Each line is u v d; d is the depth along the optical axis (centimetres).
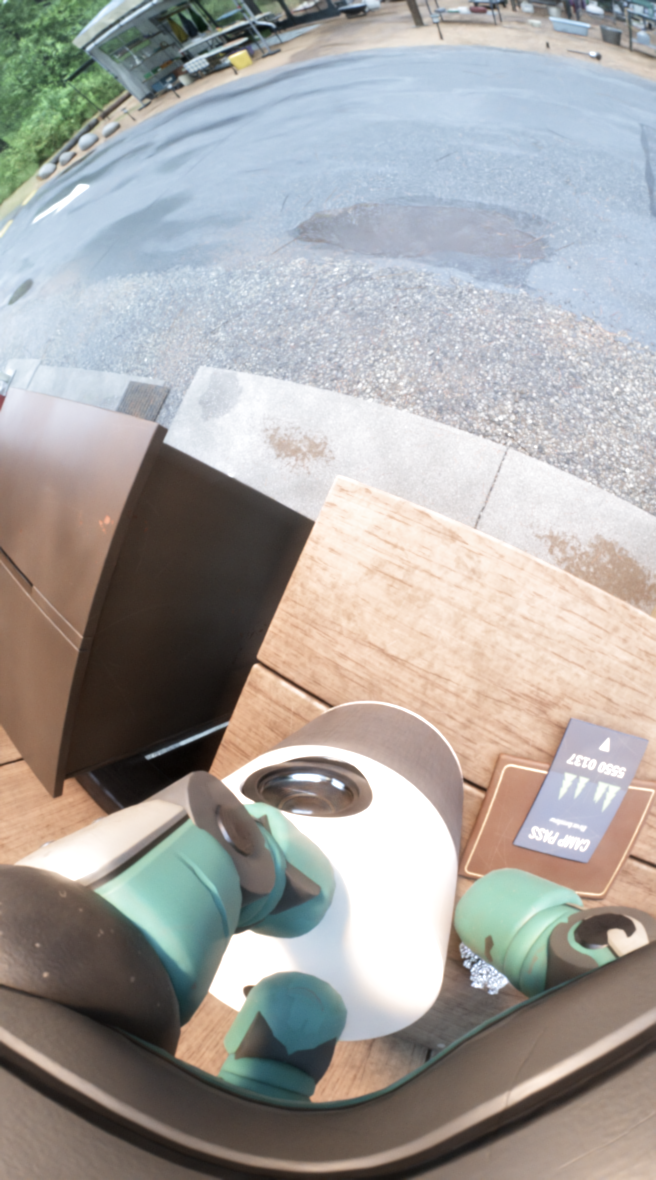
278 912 6.1
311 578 24.7
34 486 19.9
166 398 152.7
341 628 23.8
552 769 18.3
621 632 18.1
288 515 31.6
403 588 22.6
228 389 139.8
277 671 25.3
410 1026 19.9
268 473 131.2
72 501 18.1
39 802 31.0
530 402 101.7
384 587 23.0
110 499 16.8
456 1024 18.6
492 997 18.1
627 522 90.8
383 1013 7.8
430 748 18.1
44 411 20.3
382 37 125.9
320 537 24.6
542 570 19.9
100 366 175.4
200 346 148.0
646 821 16.4
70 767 20.1
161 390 153.1
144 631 22.2
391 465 116.2
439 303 112.0
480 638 20.9
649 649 17.4
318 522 24.7
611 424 92.6
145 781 40.6
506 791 19.3
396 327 117.3
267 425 132.4
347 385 122.8
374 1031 7.8
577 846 17.2
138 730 25.4
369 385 120.1
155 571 21.0
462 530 21.5
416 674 22.1
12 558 20.5
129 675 22.5
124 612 20.1
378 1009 7.9
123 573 18.9
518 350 102.7
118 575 18.6
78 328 192.0
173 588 23.0
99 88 319.2
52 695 18.3
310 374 128.0
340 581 24.0
